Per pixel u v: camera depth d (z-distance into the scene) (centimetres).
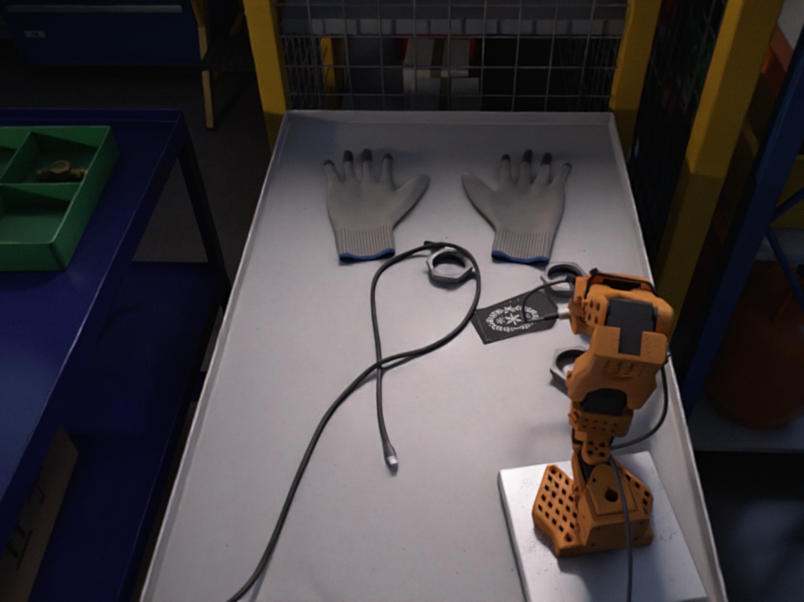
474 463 78.3
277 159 114.7
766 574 158.2
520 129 119.3
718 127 104.7
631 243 100.6
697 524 73.1
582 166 112.4
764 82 139.4
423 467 78.1
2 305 95.2
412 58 171.0
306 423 82.1
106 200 109.2
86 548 108.3
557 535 68.9
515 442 79.9
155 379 128.9
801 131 104.0
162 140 119.2
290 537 73.1
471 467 77.9
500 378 85.7
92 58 292.2
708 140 106.2
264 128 274.7
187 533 73.6
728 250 121.9
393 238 100.9
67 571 106.0
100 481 115.7
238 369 87.4
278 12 123.4
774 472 174.5
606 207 105.8
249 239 99.9
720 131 105.1
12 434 81.9
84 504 113.0
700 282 177.7
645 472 75.1
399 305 93.8
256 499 76.0
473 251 100.2
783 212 115.8
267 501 75.8
